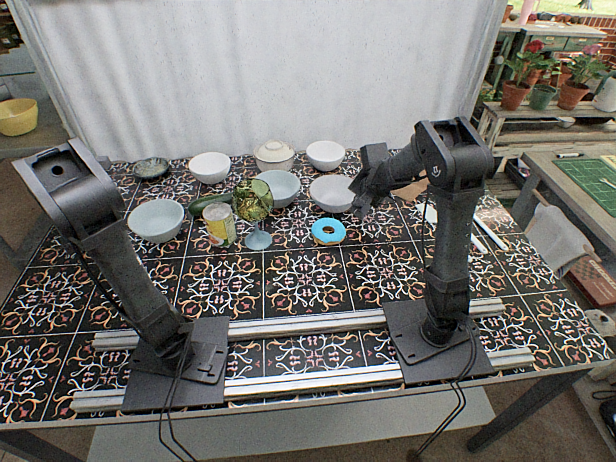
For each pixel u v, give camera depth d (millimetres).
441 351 690
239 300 826
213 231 913
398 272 895
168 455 1085
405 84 1180
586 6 10382
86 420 628
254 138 1262
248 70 1096
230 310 805
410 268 905
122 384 673
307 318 758
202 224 1022
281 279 874
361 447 1311
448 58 1142
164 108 1155
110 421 641
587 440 1314
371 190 860
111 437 1117
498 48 3546
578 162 1369
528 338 755
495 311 782
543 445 1306
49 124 1360
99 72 1049
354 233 1000
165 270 891
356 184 958
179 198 1112
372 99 1212
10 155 1237
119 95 1105
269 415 1183
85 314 789
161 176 1202
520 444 1311
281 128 1252
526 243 977
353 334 763
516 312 806
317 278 878
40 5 906
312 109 1220
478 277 884
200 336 715
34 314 786
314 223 982
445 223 570
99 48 1001
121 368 697
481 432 1201
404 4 1008
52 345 730
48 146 1235
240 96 1158
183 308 807
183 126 1213
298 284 863
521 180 2209
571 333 764
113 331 759
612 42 3603
